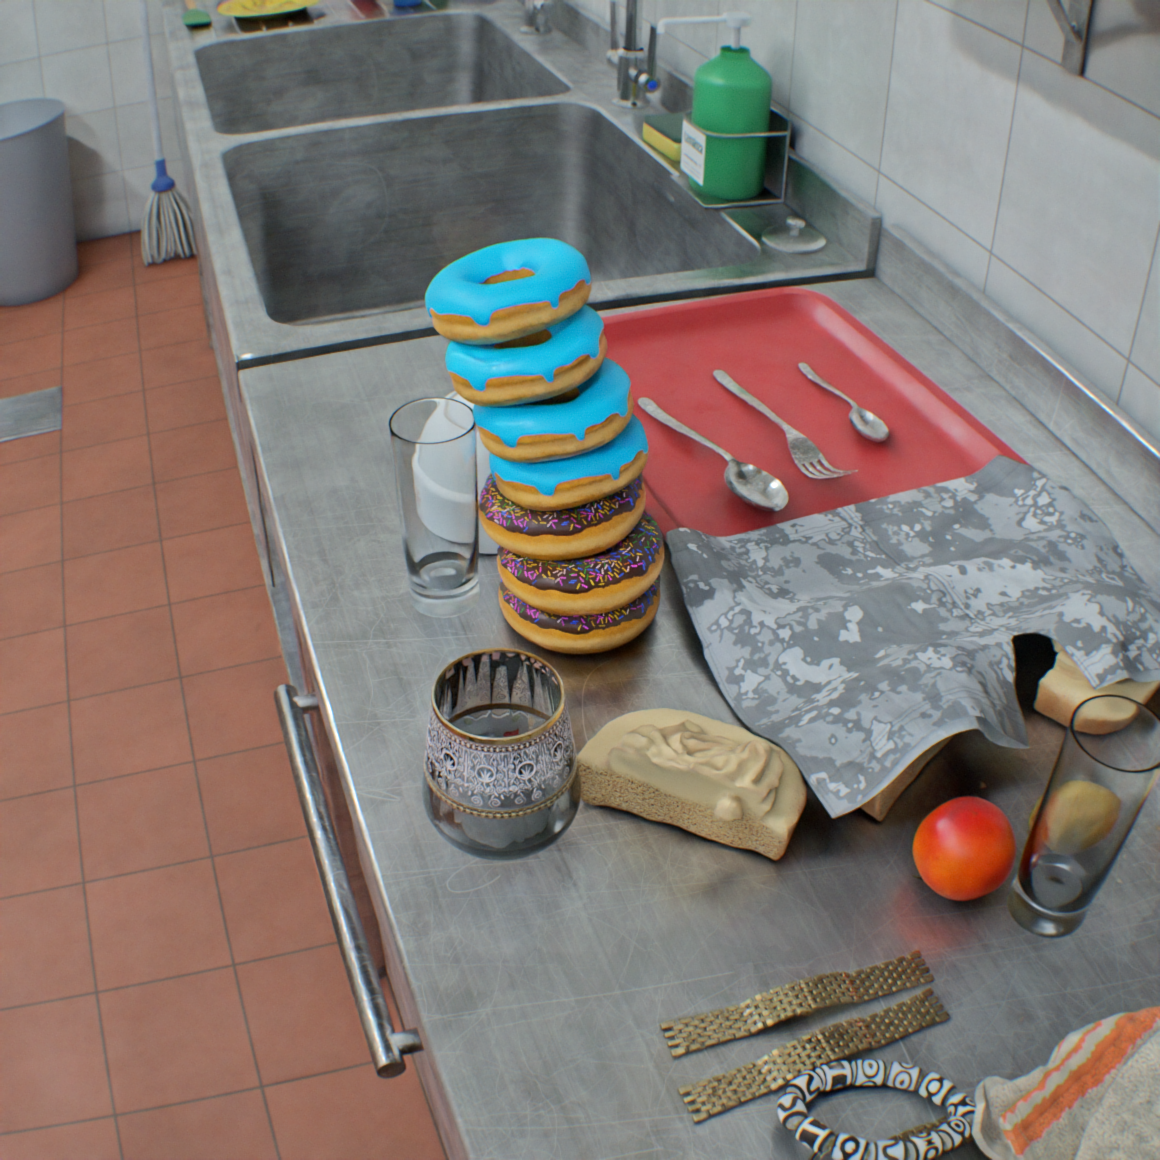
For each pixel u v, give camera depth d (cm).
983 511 94.0
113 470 256.4
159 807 186.7
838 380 108.9
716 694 79.2
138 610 222.0
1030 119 98.4
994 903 66.5
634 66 162.8
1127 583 87.1
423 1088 152.1
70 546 236.2
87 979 161.5
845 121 127.1
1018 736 73.1
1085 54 89.2
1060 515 91.2
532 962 63.7
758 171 138.7
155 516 244.0
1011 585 84.1
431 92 219.7
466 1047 59.6
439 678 65.1
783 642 79.9
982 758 75.0
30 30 305.2
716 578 84.1
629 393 74.3
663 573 88.3
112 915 170.4
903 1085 57.0
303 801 102.7
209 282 167.8
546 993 62.2
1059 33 91.4
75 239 349.1
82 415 273.5
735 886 67.7
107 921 169.5
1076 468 100.1
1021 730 73.7
